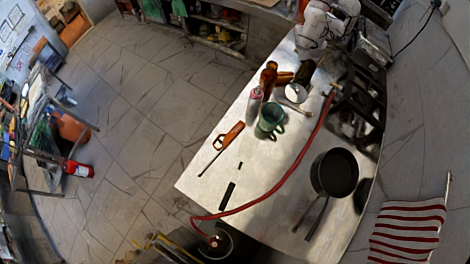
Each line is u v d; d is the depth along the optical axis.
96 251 1.031
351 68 0.651
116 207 1.261
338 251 0.420
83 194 1.263
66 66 2.006
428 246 0.084
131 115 1.614
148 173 1.406
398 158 0.413
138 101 1.675
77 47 2.199
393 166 0.424
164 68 1.838
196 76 1.789
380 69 0.705
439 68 0.237
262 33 1.258
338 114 0.712
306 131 0.679
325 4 0.414
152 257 0.556
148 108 1.644
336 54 0.866
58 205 1.146
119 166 1.413
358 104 0.579
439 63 0.234
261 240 0.524
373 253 0.247
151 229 1.217
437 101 0.253
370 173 0.531
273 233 0.533
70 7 2.460
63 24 2.677
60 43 1.832
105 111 1.632
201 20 1.883
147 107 1.648
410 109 0.422
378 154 0.535
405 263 0.122
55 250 0.841
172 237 0.871
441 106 0.228
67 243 0.967
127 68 1.861
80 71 1.909
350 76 0.631
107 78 1.814
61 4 2.216
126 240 1.146
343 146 0.655
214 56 1.900
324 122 0.695
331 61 0.838
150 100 1.679
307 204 0.571
